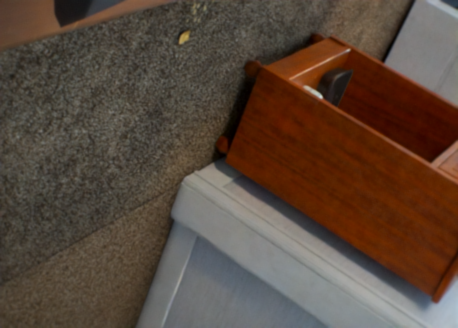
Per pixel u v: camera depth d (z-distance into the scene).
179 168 2.497
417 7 3.482
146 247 2.605
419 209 2.320
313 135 2.420
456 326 2.413
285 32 2.606
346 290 2.375
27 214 1.941
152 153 2.295
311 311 2.452
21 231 1.955
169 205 2.577
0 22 0.258
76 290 2.361
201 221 2.561
